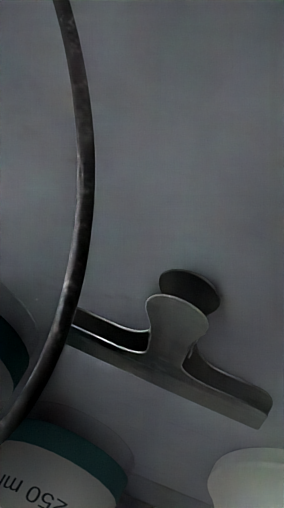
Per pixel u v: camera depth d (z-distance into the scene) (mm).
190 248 228
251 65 171
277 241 210
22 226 257
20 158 231
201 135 194
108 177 221
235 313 241
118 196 225
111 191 224
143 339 271
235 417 277
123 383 306
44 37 191
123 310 267
